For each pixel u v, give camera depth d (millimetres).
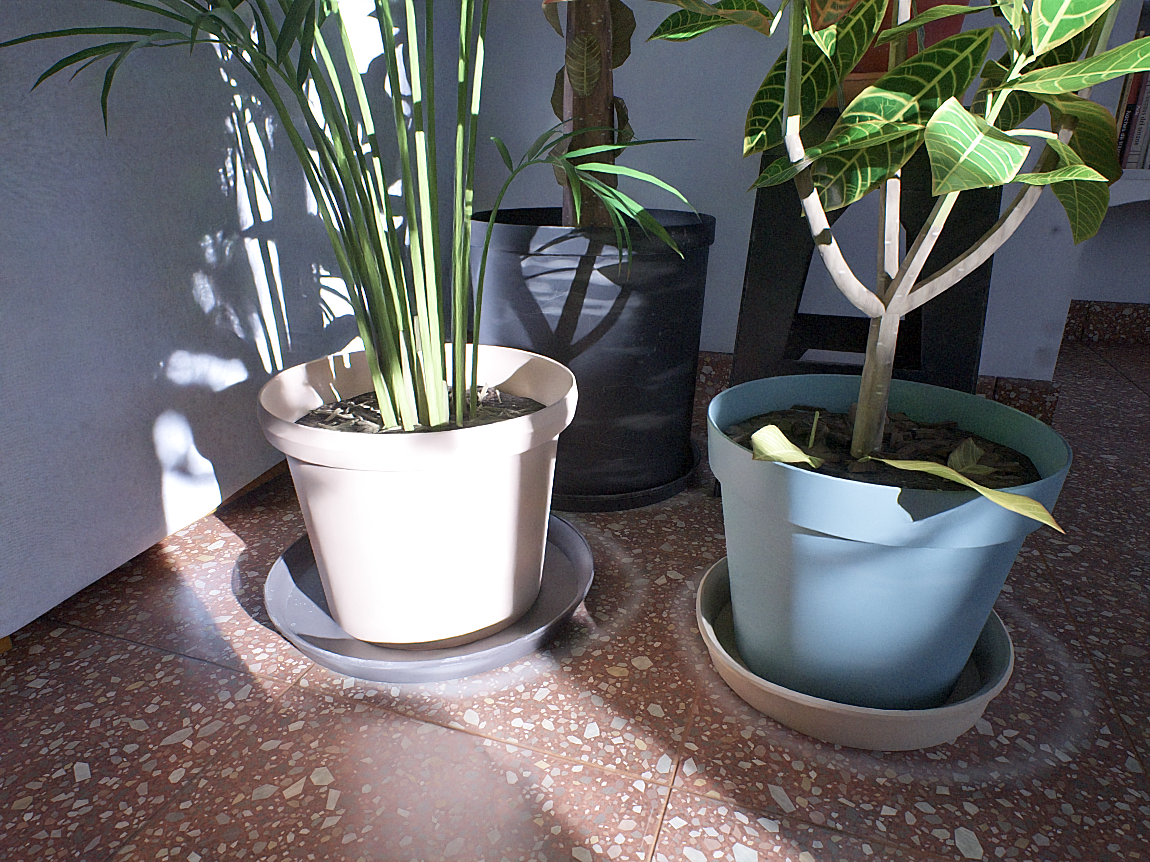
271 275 842
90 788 492
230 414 806
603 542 806
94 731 540
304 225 877
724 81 1086
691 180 1147
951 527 449
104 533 677
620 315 795
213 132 720
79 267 626
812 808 480
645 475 885
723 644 632
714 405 598
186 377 741
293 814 474
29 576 615
